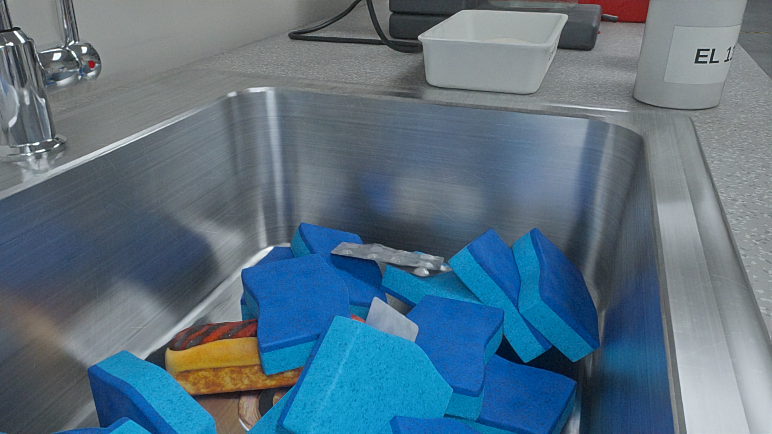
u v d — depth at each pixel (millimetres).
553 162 562
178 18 699
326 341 337
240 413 452
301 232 571
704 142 481
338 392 321
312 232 574
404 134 599
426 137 593
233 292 599
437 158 596
